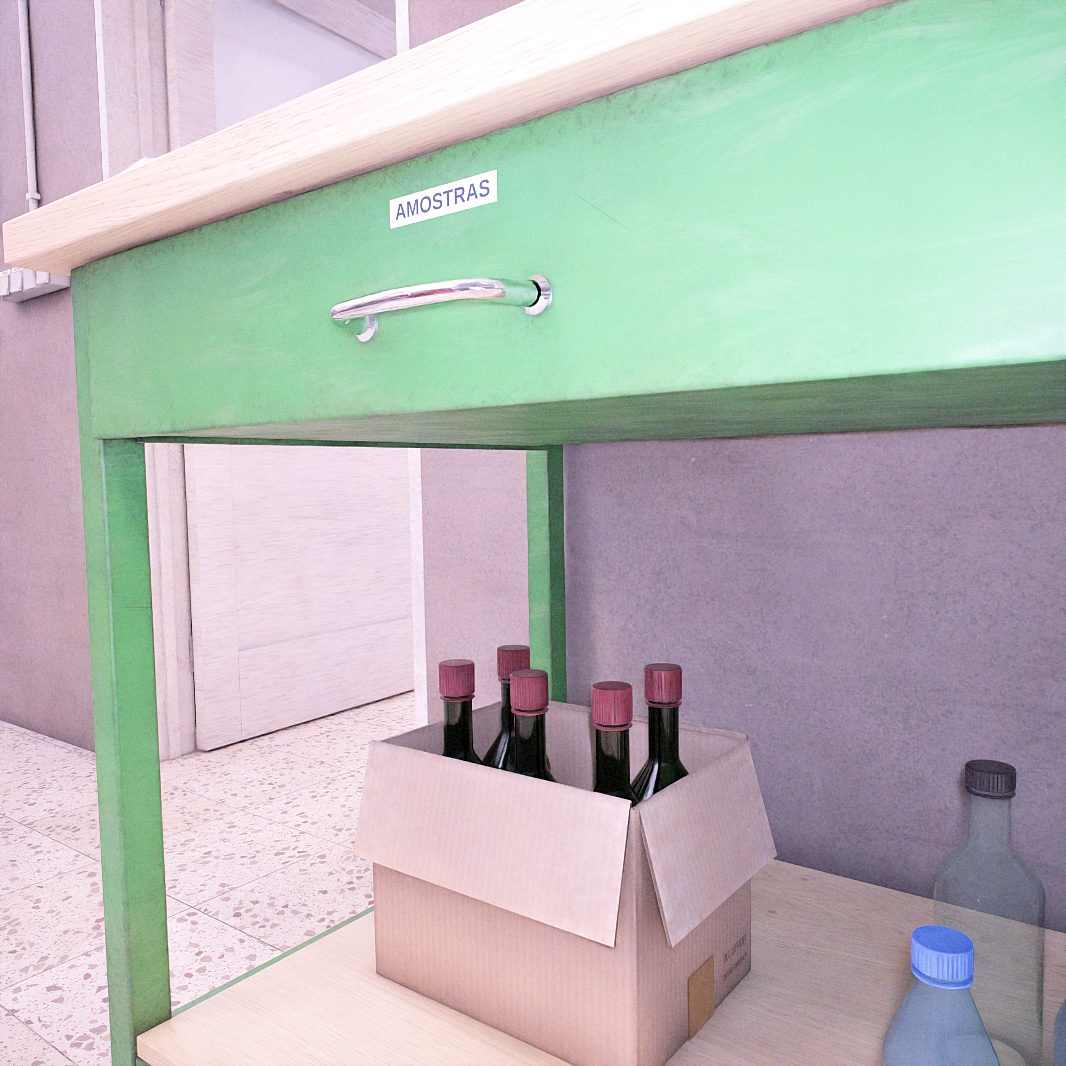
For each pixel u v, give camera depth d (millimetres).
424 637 1533
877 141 354
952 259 340
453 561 1481
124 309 700
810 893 1036
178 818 1813
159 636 2179
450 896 813
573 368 448
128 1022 790
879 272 356
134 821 786
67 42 2127
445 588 1496
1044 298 323
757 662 1167
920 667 1044
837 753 1111
